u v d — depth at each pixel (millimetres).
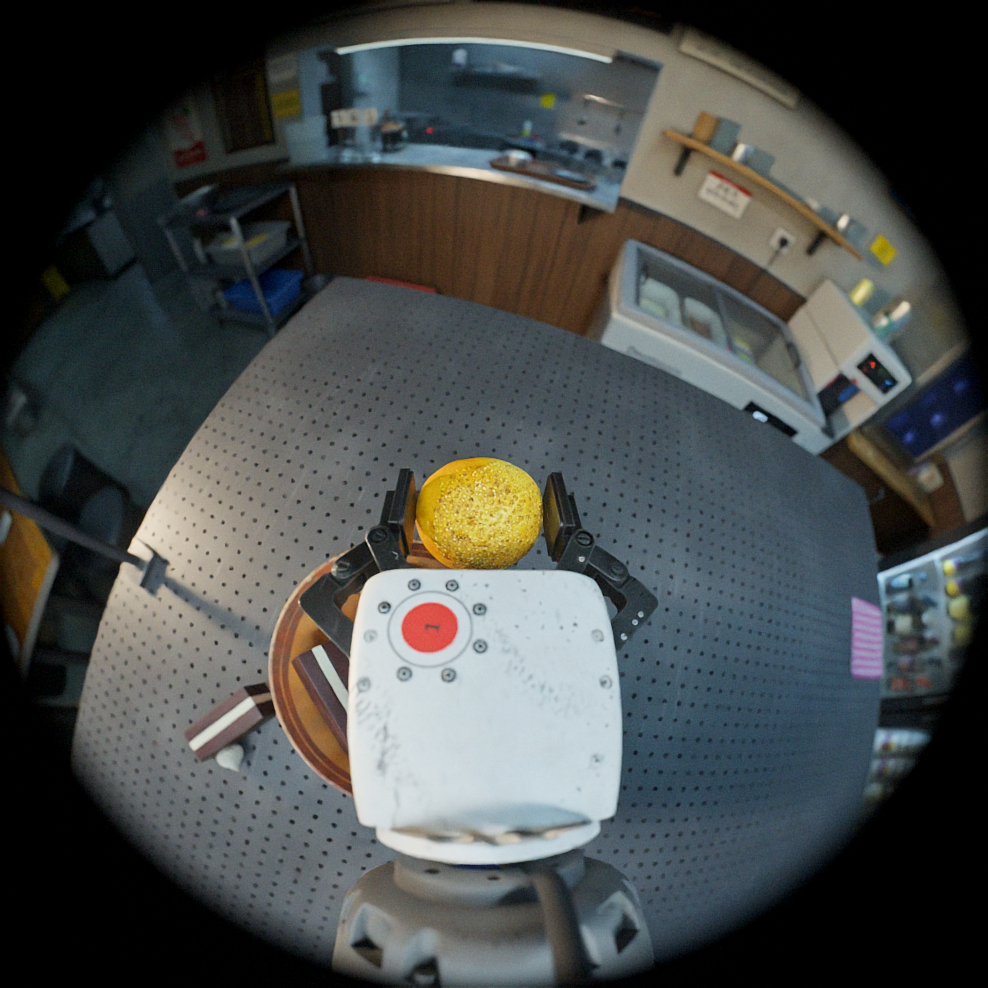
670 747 330
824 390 901
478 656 104
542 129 2403
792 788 287
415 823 65
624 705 355
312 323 570
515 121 2383
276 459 439
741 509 504
